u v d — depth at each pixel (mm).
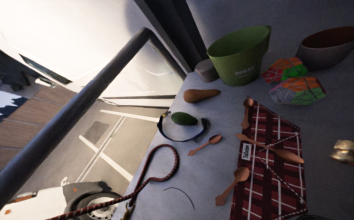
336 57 222
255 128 258
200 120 346
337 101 215
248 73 290
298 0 353
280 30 442
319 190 169
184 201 247
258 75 322
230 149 260
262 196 194
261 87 308
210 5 425
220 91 372
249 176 217
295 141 212
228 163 246
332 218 152
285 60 248
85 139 3607
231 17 444
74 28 778
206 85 422
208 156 275
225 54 336
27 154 197
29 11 768
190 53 458
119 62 299
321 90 193
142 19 560
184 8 344
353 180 160
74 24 730
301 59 254
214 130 306
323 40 250
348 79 226
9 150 7120
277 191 189
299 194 176
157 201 275
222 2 407
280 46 501
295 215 167
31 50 1383
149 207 276
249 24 451
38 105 7841
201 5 433
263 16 414
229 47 318
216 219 206
